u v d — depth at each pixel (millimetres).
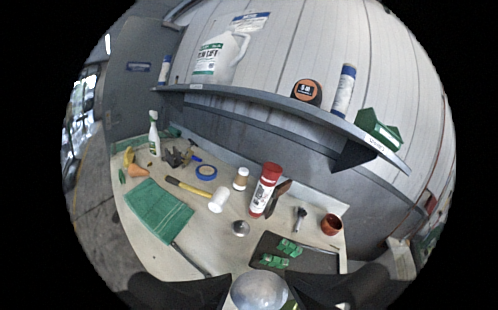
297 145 513
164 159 516
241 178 478
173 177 406
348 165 324
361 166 400
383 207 363
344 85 234
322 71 357
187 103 730
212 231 297
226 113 613
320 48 312
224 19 385
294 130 498
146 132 843
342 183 465
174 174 455
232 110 595
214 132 692
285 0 202
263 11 295
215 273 179
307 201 553
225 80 334
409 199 237
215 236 285
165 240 192
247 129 593
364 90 298
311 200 541
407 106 175
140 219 190
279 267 227
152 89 431
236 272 199
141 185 289
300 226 402
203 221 318
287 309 82
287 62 403
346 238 518
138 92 558
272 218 417
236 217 379
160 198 301
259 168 612
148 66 496
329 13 167
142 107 682
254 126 575
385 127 129
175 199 326
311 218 454
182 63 648
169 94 589
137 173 313
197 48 547
